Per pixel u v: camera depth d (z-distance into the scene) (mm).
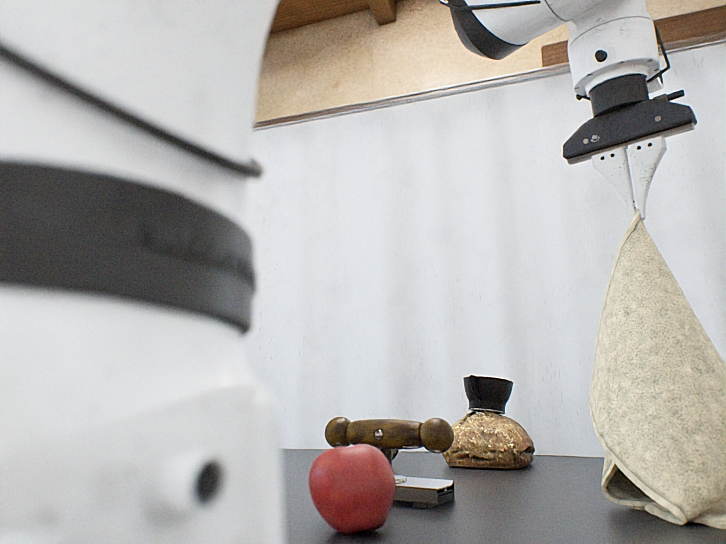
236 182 186
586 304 1202
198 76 170
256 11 200
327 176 1519
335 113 1502
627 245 582
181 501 120
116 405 120
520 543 391
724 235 1156
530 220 1297
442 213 1371
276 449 158
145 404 125
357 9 2400
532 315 1248
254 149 1613
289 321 1442
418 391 1305
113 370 124
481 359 1258
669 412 495
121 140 150
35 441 103
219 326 166
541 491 643
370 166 1466
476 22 594
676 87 1255
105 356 125
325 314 1422
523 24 578
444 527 442
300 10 2407
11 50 138
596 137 610
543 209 1290
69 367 116
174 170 159
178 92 164
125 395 123
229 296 167
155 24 161
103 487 114
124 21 156
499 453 870
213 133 174
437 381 1279
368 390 1327
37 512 101
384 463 429
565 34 2067
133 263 137
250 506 151
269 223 1549
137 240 139
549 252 1263
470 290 1306
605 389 558
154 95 158
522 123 1358
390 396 1292
